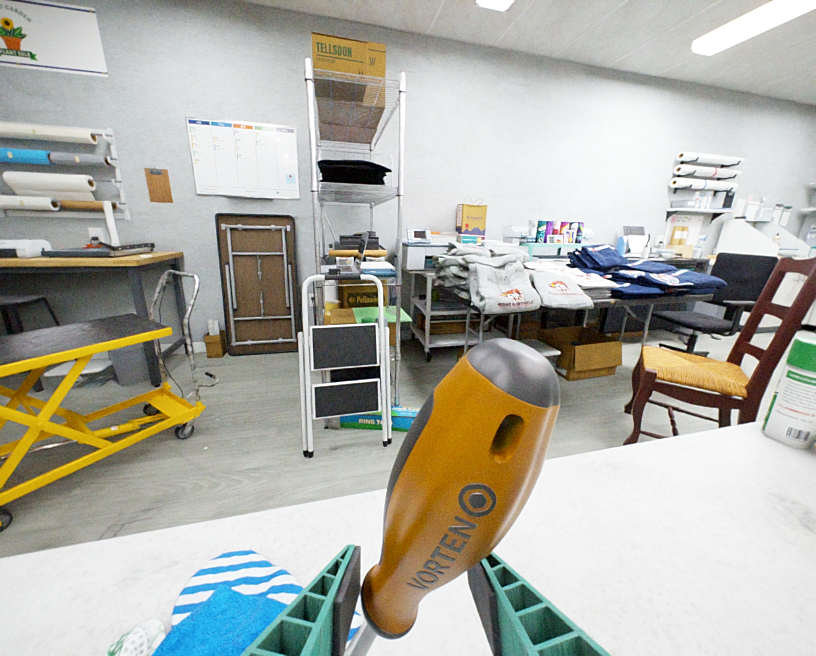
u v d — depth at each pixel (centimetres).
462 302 184.1
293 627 6.3
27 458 148.5
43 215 223.8
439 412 7.2
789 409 56.5
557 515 41.9
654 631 30.0
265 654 5.5
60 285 238.0
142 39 213.9
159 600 31.5
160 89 222.9
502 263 171.6
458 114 276.2
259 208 257.2
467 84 271.6
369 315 189.9
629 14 224.0
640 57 278.6
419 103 266.2
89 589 32.2
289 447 160.1
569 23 235.3
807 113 371.4
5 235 222.8
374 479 141.2
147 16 211.5
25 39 200.3
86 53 208.8
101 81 214.3
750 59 277.4
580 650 5.6
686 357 165.5
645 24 234.3
